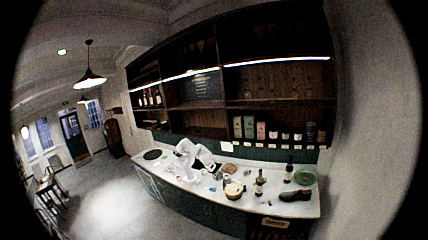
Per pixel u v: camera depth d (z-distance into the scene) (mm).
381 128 248
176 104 1546
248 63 963
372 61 275
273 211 743
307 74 880
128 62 2171
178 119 1577
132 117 2613
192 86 1475
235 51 1135
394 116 143
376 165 238
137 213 1523
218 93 1336
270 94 1094
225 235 1205
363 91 432
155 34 1277
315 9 514
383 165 177
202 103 1402
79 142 3154
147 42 1348
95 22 604
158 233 1201
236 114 1240
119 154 3554
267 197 902
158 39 1361
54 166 1693
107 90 3380
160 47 1226
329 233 411
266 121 1178
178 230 1303
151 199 1918
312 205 652
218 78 1289
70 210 829
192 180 1178
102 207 1403
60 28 279
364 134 421
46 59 549
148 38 1239
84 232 592
